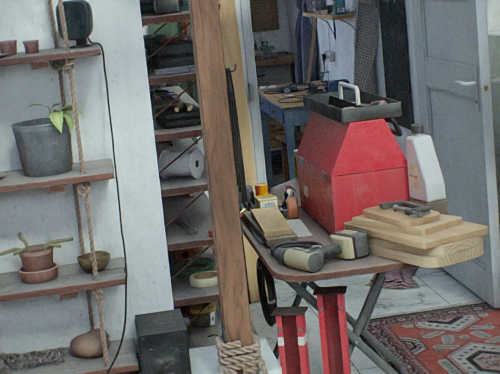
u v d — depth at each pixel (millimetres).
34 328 3395
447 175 5603
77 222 3329
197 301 3488
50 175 3134
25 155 3129
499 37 5283
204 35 3020
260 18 9341
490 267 5098
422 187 3589
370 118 3633
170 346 3183
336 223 3665
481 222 5190
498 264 5082
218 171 3085
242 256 3132
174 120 3482
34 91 3283
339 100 3974
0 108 3278
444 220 3369
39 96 3288
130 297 3423
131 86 3321
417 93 6021
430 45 5619
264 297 3914
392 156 3661
